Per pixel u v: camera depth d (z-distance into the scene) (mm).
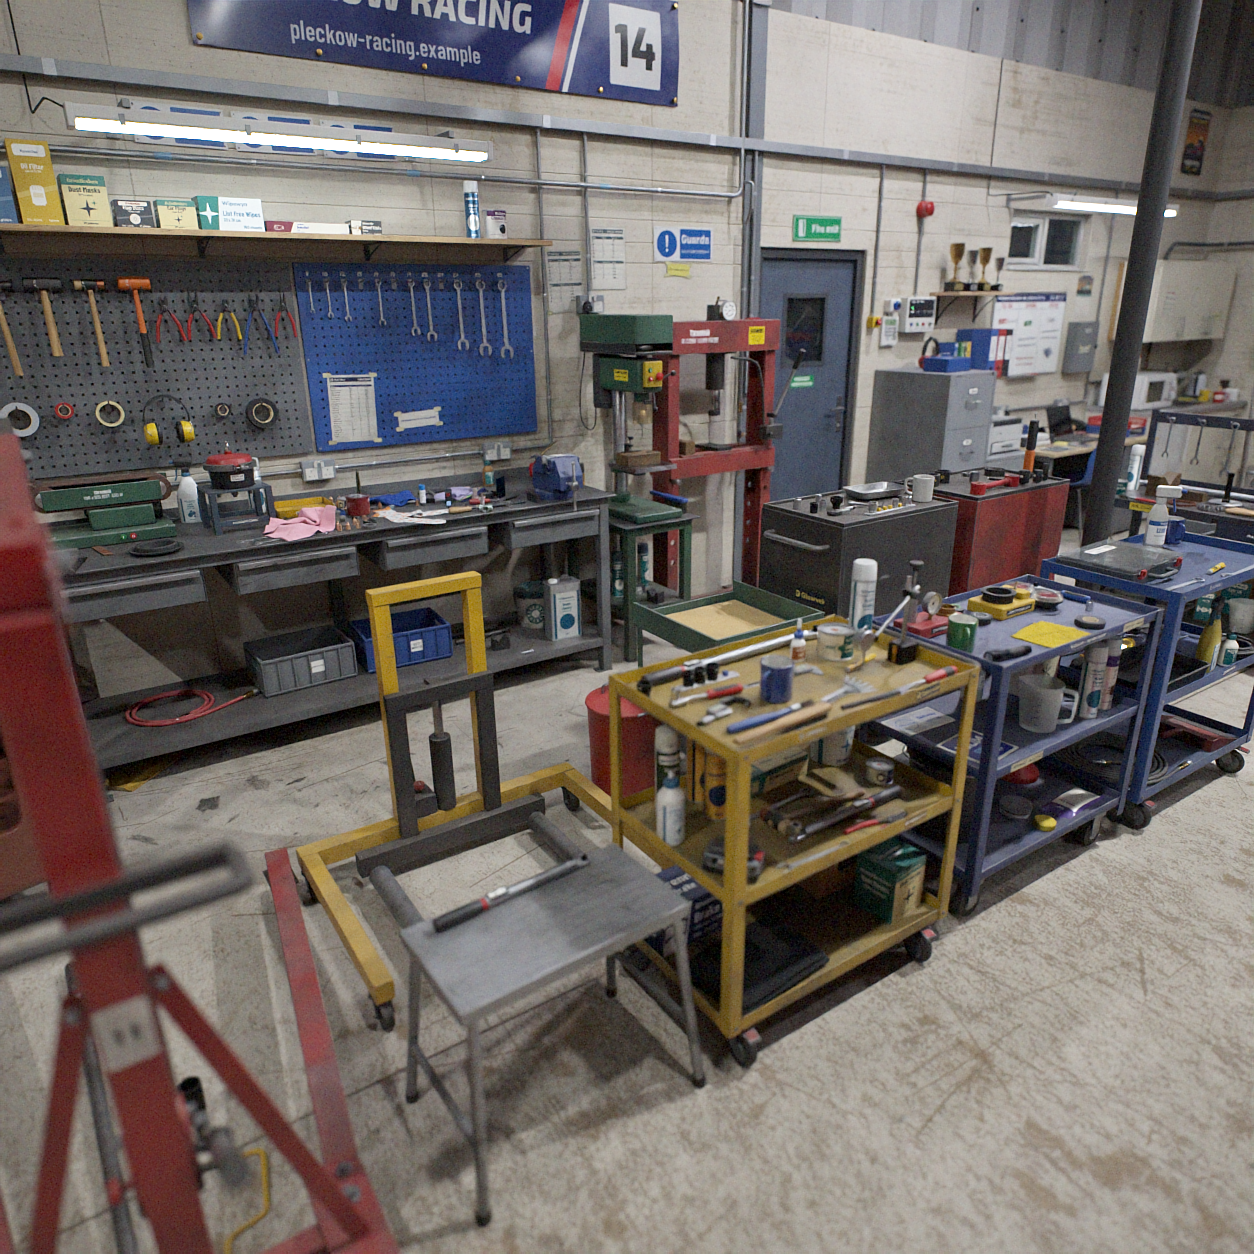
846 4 5099
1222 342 7860
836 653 2385
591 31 4252
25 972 2520
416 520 3765
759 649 2422
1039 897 2792
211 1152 1298
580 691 4305
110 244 3452
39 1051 2252
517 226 4329
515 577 4872
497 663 4175
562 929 1910
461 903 2792
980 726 2798
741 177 4899
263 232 3499
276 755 3723
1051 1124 2025
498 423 4536
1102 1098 2089
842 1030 2291
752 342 4863
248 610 4129
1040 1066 2178
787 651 2462
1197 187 7491
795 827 2196
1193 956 2536
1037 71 6037
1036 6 5993
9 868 2599
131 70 3299
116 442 3647
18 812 2710
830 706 2042
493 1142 1995
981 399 5709
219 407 3799
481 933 1898
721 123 4798
